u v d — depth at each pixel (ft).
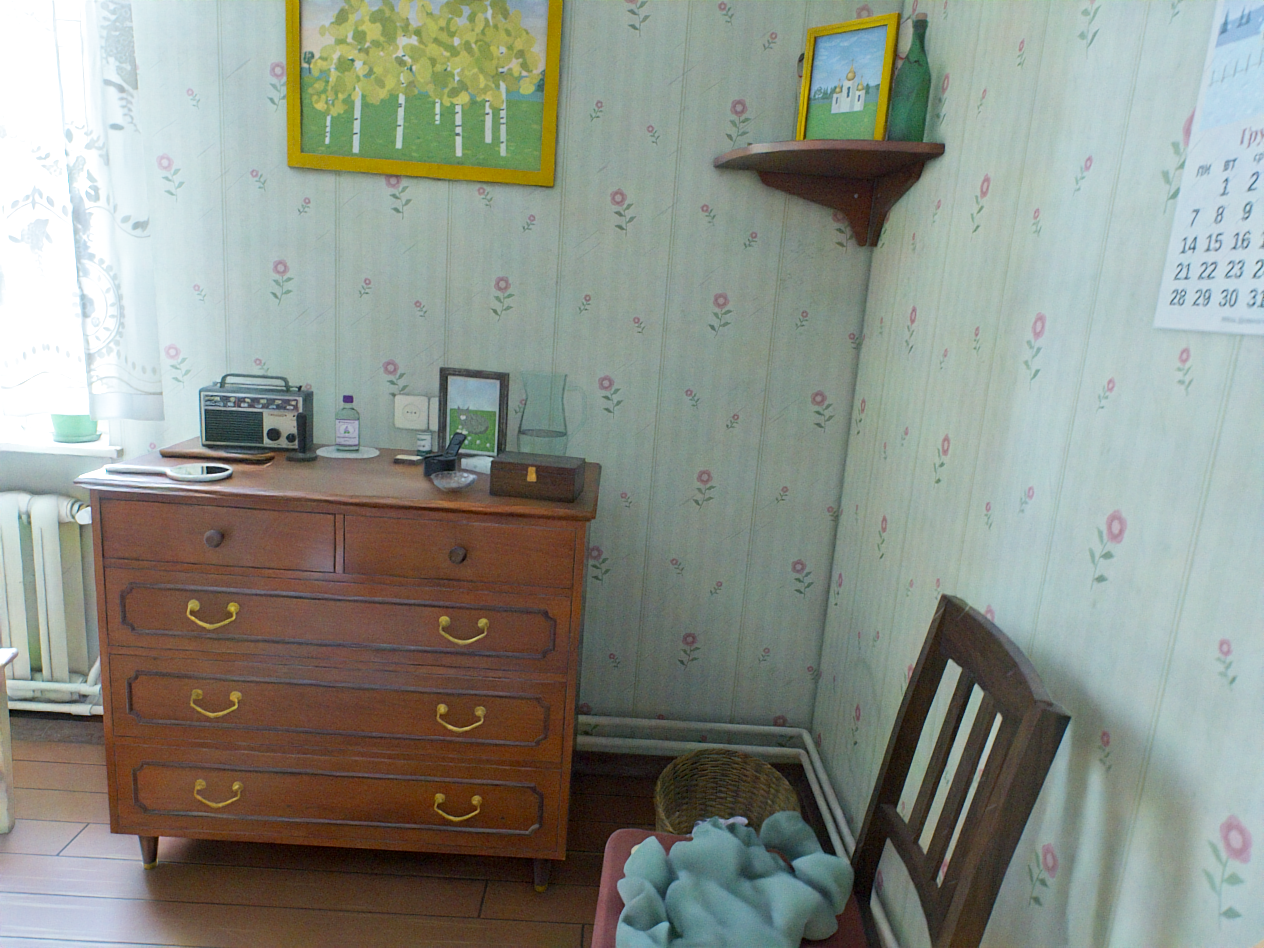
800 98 6.188
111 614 5.400
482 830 5.738
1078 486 3.498
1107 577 3.252
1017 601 3.944
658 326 6.761
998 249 4.404
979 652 3.607
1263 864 2.411
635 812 6.991
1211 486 2.724
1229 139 2.730
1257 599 2.500
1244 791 2.499
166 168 6.471
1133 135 3.282
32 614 7.447
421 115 6.390
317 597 5.374
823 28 5.999
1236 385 2.645
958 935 3.058
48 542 7.043
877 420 6.233
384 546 5.326
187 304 6.684
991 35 4.678
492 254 6.631
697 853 3.788
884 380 6.134
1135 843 2.978
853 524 6.658
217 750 5.607
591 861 6.353
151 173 6.477
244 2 6.237
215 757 5.616
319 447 6.525
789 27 6.313
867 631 6.125
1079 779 3.346
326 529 5.299
